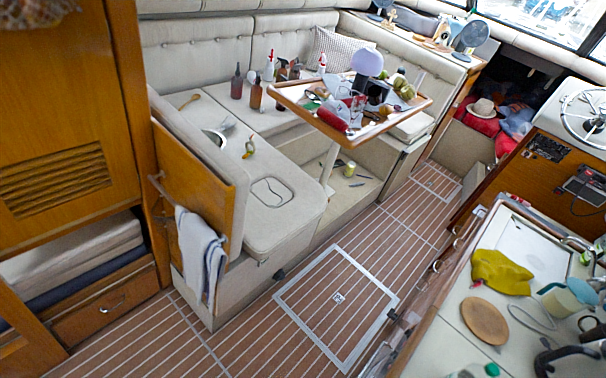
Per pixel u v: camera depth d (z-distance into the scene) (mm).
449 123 3007
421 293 1709
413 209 2649
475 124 2864
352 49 2476
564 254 1441
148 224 1296
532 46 2307
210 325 1526
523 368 970
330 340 1695
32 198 867
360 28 2613
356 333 1755
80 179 943
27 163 811
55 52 709
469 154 3019
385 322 1843
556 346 1055
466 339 998
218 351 1533
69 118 815
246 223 1293
